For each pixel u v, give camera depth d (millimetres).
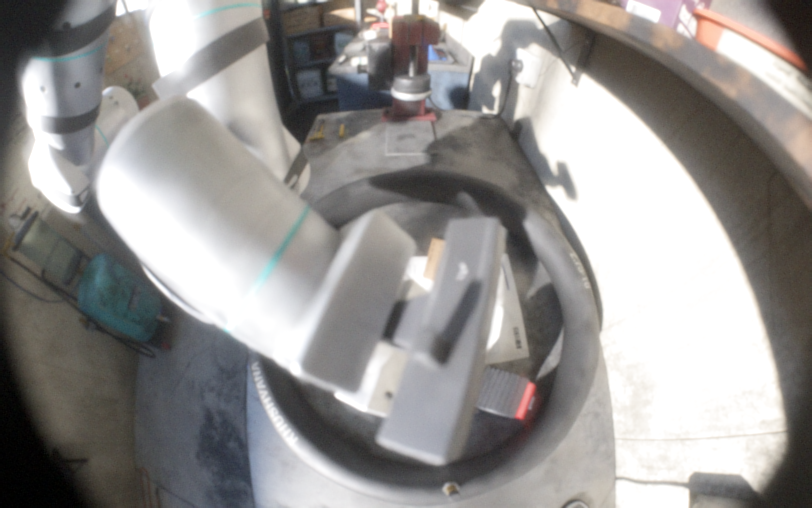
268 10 1375
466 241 132
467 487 172
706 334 125
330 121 641
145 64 663
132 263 902
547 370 305
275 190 117
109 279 520
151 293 810
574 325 297
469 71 875
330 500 187
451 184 421
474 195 419
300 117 2264
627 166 266
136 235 64
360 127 619
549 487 195
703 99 104
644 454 151
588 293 309
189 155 76
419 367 95
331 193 395
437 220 450
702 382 111
